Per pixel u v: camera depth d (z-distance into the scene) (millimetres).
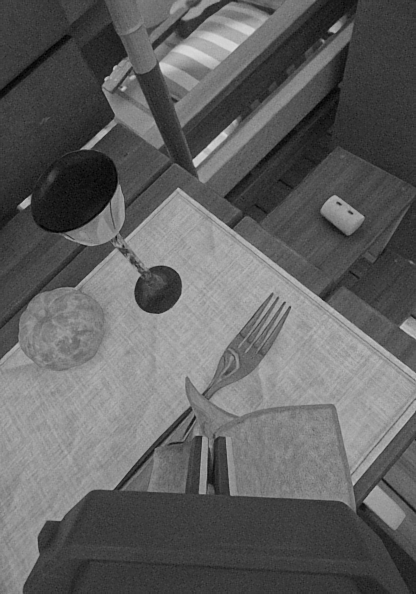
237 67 670
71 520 110
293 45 745
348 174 732
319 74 723
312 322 261
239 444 202
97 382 284
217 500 114
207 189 333
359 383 237
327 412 233
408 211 866
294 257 285
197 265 303
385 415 227
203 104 655
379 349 242
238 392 255
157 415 263
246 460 201
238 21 935
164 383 271
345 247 674
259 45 679
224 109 718
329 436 228
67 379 292
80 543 98
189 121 651
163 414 262
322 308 263
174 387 267
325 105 1042
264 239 298
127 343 291
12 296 342
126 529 103
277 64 747
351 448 224
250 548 97
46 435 278
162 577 91
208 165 691
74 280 331
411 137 711
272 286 279
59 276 337
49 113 344
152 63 356
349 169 736
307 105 767
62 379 293
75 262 339
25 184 373
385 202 689
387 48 620
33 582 99
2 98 309
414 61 601
